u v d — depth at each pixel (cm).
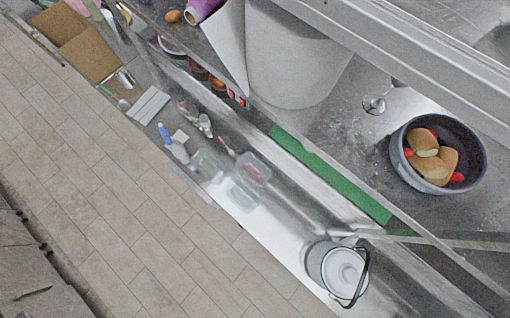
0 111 215.0
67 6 108.3
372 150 59.9
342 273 70.9
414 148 50.5
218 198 99.9
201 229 179.6
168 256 173.4
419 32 23.7
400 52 25.2
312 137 61.2
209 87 103.9
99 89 118.6
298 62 45.7
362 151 59.8
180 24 74.5
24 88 223.3
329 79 53.2
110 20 134.2
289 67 47.7
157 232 179.0
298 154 93.0
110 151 201.4
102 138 205.5
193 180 102.8
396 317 85.2
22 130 208.4
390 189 56.5
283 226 96.0
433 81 25.1
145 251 174.6
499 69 21.9
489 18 23.5
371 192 57.9
